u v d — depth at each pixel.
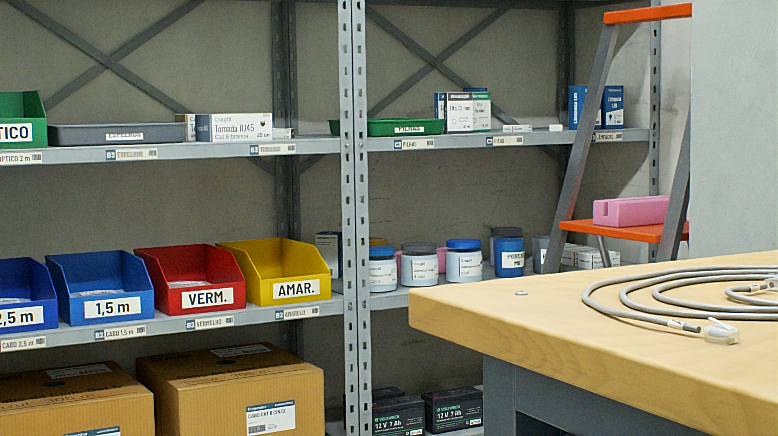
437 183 3.190
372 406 2.736
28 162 2.250
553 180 3.381
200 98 2.839
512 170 3.307
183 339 2.873
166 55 2.788
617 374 0.518
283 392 2.581
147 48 2.764
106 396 2.415
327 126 3.012
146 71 2.768
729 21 2.200
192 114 2.578
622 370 0.514
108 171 2.745
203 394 2.489
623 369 0.514
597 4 3.201
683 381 0.479
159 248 2.705
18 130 2.260
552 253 2.791
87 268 2.628
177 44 2.799
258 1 2.890
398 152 3.122
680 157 2.479
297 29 2.947
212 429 2.507
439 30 3.150
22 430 2.310
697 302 0.634
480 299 0.654
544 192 3.369
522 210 3.337
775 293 0.659
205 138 2.490
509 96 3.280
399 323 3.171
